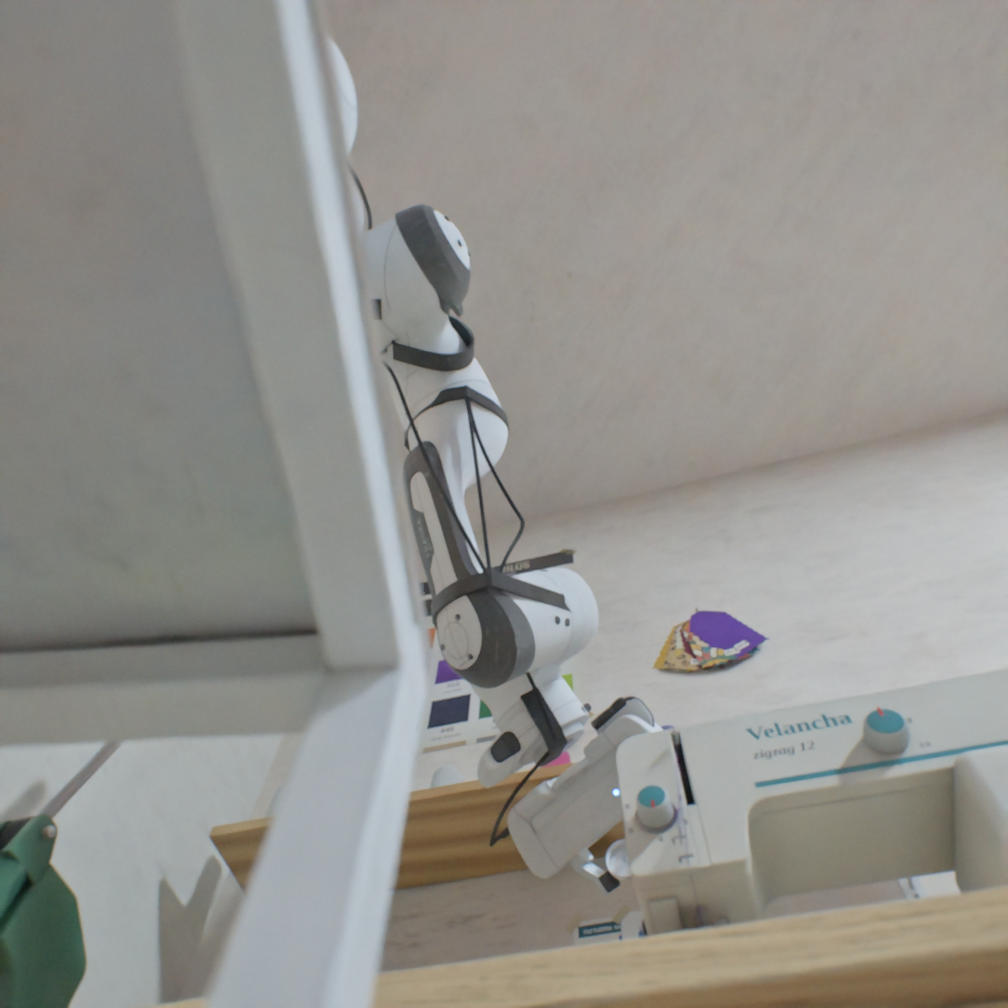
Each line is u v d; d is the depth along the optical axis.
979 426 1.843
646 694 1.362
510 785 1.036
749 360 1.851
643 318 1.814
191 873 1.179
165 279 0.232
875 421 1.909
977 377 1.849
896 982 0.326
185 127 0.213
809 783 0.584
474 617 0.716
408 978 0.375
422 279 0.796
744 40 1.552
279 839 0.204
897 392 1.873
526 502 2.048
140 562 0.279
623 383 1.889
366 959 0.191
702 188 1.681
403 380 0.859
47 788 0.948
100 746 1.051
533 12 1.544
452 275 0.803
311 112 0.197
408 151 1.669
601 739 0.781
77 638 0.296
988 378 1.849
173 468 0.261
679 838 0.564
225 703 0.273
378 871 0.207
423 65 1.593
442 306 0.836
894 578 1.449
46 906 0.675
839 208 1.689
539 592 0.756
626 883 1.053
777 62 1.568
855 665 1.285
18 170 0.220
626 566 1.738
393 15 1.555
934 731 0.593
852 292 1.770
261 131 0.188
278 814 0.211
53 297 0.236
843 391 1.877
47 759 0.958
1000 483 1.619
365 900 0.193
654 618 1.545
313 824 0.207
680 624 1.496
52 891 0.685
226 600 0.285
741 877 0.552
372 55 1.589
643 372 1.874
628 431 1.946
